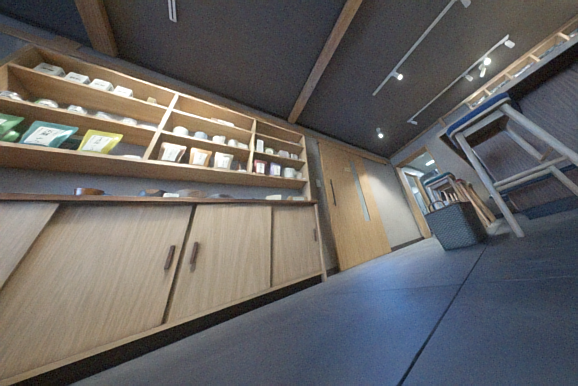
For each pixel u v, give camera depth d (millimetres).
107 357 629
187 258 864
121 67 1353
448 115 3383
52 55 993
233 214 1103
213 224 1006
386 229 2709
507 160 1248
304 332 368
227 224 1053
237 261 993
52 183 877
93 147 912
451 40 2072
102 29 1210
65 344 579
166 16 1282
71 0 1111
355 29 1694
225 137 1613
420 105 2963
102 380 489
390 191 3509
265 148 1758
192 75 1656
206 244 940
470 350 173
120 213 804
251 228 1133
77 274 657
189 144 1295
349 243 1986
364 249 2100
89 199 744
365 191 2794
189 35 1406
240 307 937
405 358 190
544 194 1081
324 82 2097
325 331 337
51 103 899
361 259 1984
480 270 413
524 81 1115
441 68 2396
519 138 905
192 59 1548
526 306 216
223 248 981
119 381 430
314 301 668
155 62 1496
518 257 421
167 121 1226
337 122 2768
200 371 333
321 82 2086
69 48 1196
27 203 652
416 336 225
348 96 2379
